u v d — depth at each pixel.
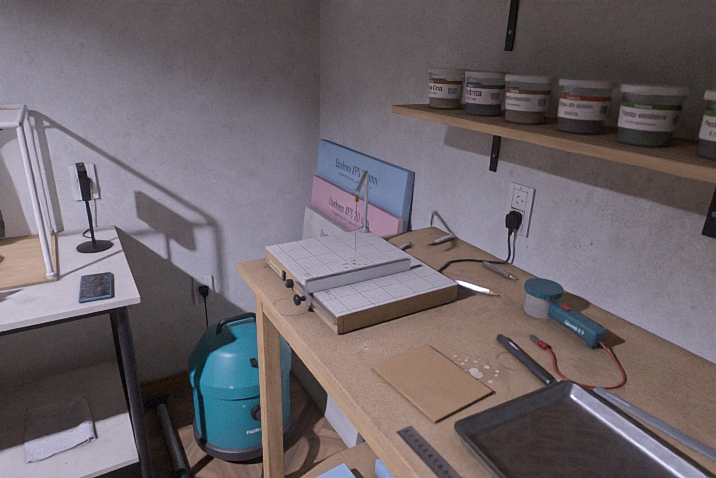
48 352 1.747
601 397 0.751
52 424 1.520
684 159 0.665
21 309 1.165
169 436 1.742
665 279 0.901
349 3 1.670
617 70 0.917
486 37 1.176
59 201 1.612
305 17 1.832
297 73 1.886
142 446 1.419
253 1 1.720
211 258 1.950
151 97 1.653
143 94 1.637
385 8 1.501
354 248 1.163
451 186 1.369
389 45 1.513
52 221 1.620
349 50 1.718
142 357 1.935
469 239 1.340
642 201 0.915
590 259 1.028
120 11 1.530
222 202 1.898
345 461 1.482
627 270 0.962
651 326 0.938
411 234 1.383
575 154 1.020
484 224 1.281
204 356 1.575
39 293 1.240
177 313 1.951
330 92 1.884
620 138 0.773
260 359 1.228
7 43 1.415
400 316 0.958
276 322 1.079
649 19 0.854
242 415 1.584
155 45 1.609
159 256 1.840
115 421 1.550
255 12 1.735
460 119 0.989
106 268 1.387
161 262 1.852
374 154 1.685
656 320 0.928
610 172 0.960
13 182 1.504
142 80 1.622
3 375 1.696
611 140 0.794
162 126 1.699
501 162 1.197
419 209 1.513
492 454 0.635
